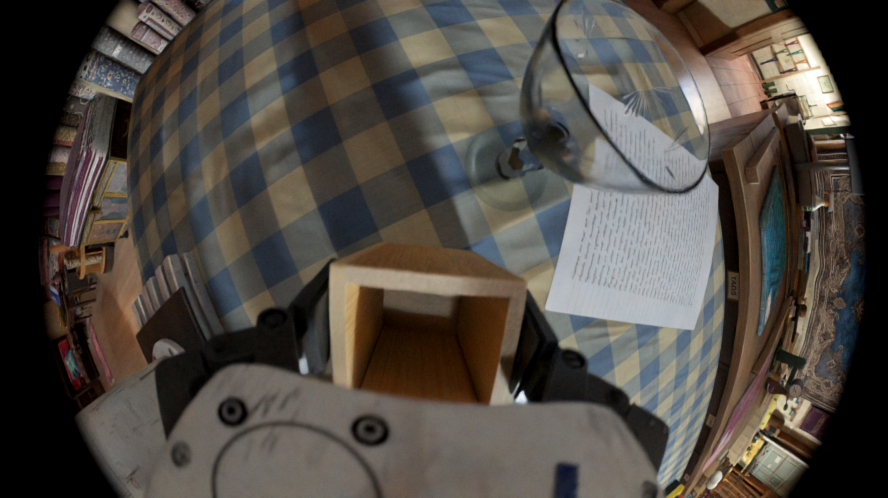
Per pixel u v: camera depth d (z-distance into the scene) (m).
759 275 0.237
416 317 0.193
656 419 0.055
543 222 0.205
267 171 0.175
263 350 0.051
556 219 0.206
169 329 0.129
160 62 0.119
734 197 0.232
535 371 0.081
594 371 0.227
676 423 0.275
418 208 0.193
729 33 0.595
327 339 0.087
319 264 0.188
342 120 0.180
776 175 0.220
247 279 0.181
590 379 0.073
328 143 0.180
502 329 0.095
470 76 0.187
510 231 0.202
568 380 0.065
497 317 0.103
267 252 0.182
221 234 0.174
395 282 0.086
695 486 0.373
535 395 0.078
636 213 0.214
